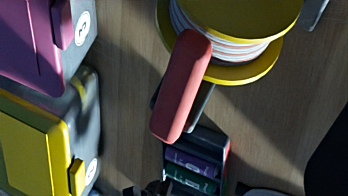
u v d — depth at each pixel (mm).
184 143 854
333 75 676
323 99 701
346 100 686
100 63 864
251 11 550
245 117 780
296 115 736
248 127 788
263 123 771
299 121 739
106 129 946
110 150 973
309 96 709
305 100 716
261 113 763
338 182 101
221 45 560
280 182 816
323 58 670
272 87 730
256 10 551
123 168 983
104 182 1035
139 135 913
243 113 778
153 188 753
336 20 635
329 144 106
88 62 876
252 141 799
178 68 497
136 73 837
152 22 768
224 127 810
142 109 875
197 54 481
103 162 1002
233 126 801
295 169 788
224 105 787
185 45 483
